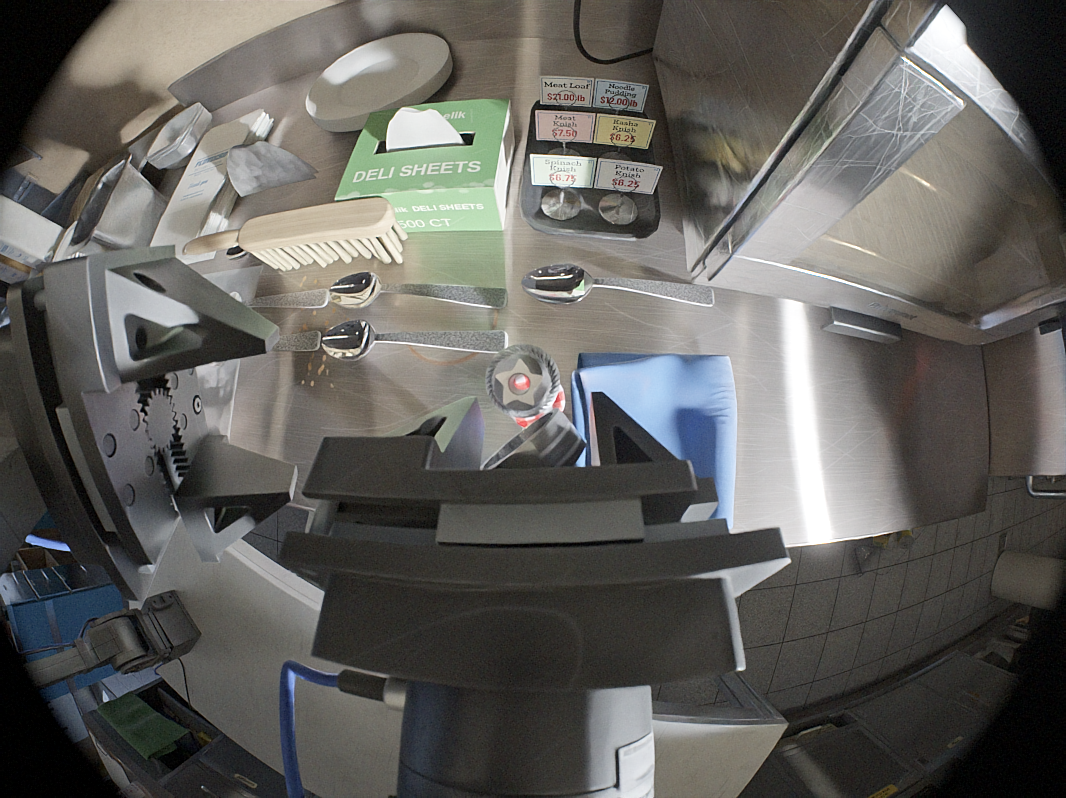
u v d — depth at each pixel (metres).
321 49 0.401
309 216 0.301
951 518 0.278
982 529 0.988
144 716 0.452
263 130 0.411
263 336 0.084
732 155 0.203
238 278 0.380
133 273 0.053
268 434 0.347
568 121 0.307
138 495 0.064
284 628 0.379
